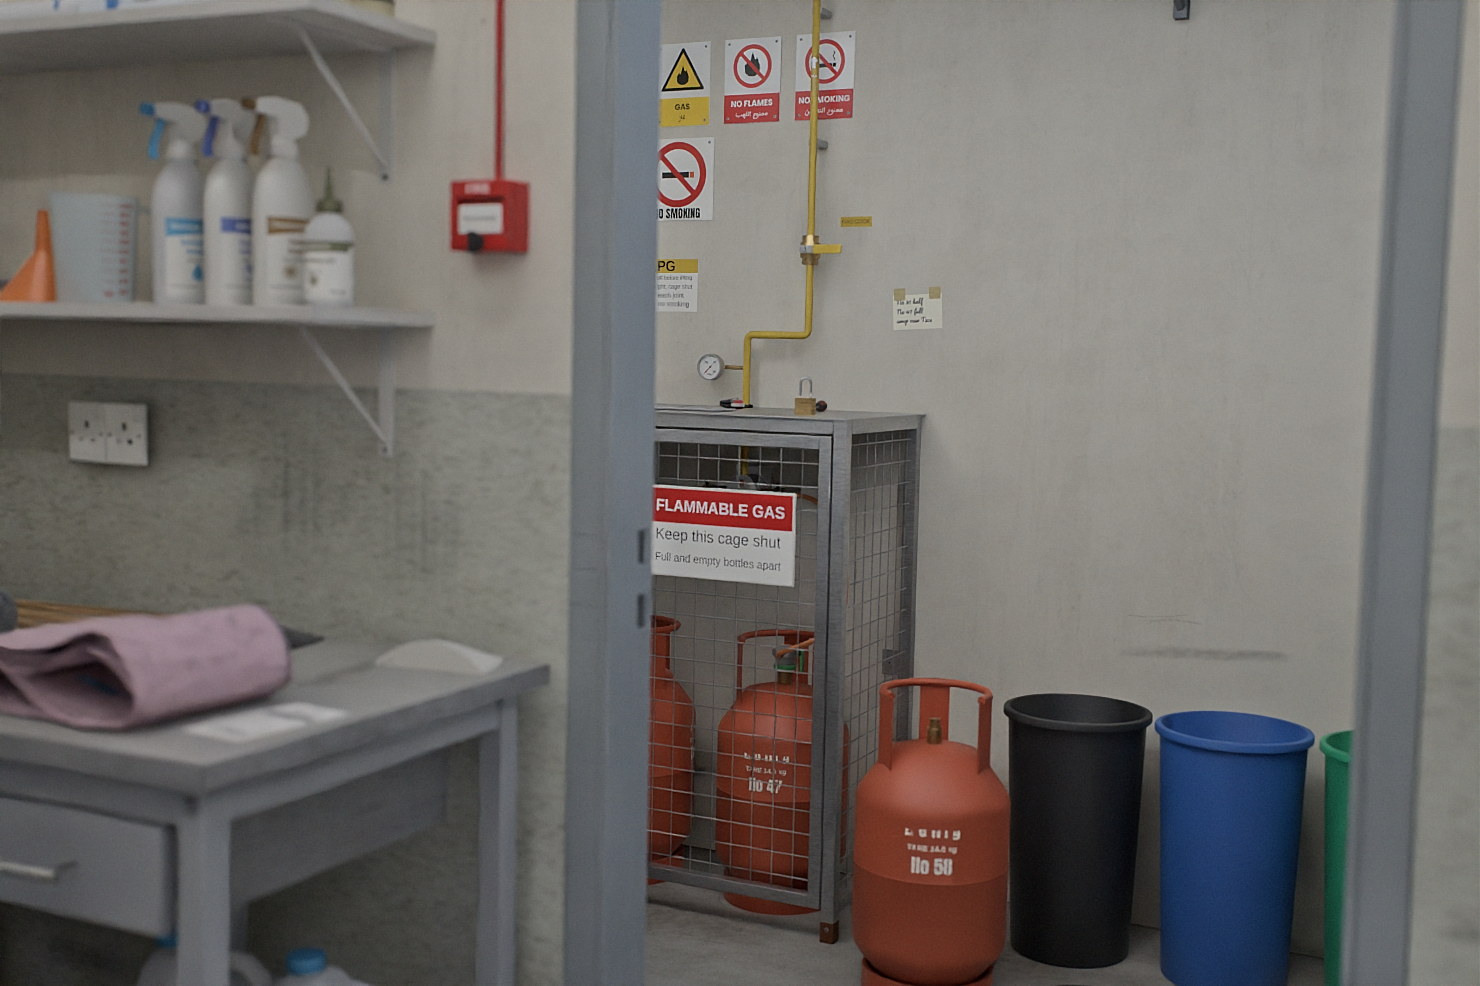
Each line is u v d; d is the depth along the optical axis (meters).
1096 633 3.648
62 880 1.665
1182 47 3.483
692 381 4.056
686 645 4.114
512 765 2.045
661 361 4.091
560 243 2.038
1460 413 1.598
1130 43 3.530
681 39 4.006
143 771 1.564
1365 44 3.325
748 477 3.922
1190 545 3.544
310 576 2.251
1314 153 3.381
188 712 1.711
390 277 2.157
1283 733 3.383
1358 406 3.375
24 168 2.439
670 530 3.590
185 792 1.579
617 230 2.001
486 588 2.123
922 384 3.790
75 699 1.716
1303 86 3.382
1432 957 1.643
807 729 3.620
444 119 2.102
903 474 3.826
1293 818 3.226
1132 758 3.356
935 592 3.810
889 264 3.806
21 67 2.369
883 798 3.113
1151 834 3.624
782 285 3.931
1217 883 3.217
